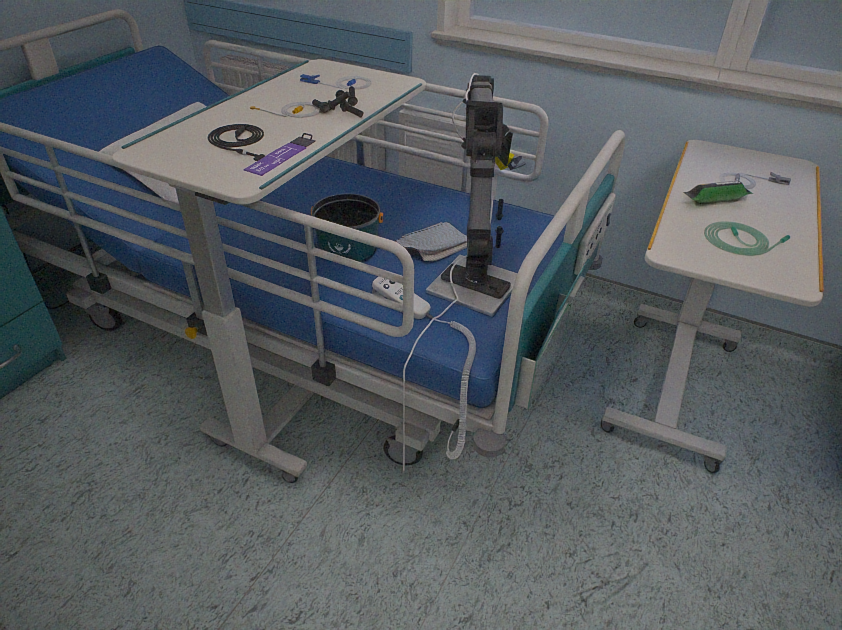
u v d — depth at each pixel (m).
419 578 1.727
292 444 2.074
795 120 2.015
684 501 1.938
